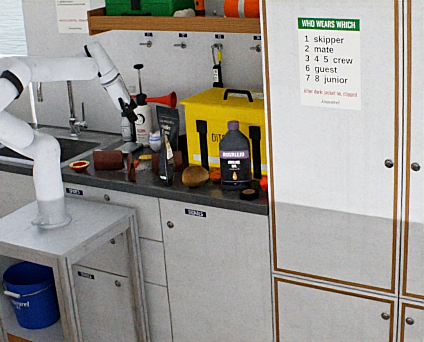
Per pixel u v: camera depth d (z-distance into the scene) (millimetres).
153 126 3245
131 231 2670
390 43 2039
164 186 2682
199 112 2706
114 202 2771
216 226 2556
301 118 2259
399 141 2116
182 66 3069
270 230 2445
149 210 2692
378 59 2073
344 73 2139
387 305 2302
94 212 2669
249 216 2472
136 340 2834
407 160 2118
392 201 2185
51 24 3371
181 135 3004
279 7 2181
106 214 2644
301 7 2145
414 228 2174
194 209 2583
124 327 2958
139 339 2830
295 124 2276
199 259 2642
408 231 2187
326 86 2182
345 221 2289
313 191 2316
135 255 2707
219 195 2564
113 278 2901
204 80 3035
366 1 2037
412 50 2013
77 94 3419
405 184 2147
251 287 2560
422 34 1984
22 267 3542
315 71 2185
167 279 2753
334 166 2251
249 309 2595
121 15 2887
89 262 2945
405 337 2302
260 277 2526
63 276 2375
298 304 2479
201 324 2735
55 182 2532
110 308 2966
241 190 2540
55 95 3493
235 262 2562
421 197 2133
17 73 2273
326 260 2369
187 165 2882
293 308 2495
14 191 3051
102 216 2629
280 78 2254
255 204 2429
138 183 2685
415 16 1978
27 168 2946
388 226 2217
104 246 2871
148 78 3179
